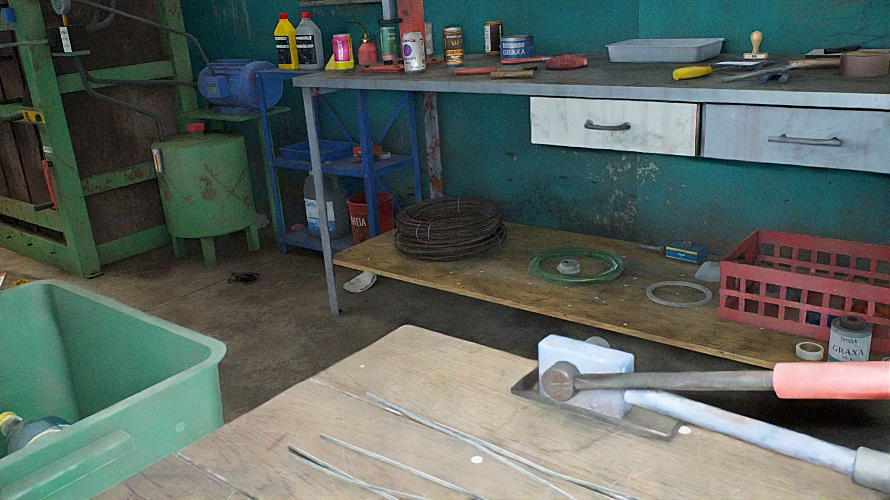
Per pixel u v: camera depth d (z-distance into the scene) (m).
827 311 1.825
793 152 1.590
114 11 3.024
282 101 3.639
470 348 0.782
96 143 3.375
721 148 1.684
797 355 1.799
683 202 2.515
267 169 3.458
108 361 1.229
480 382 0.715
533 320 2.607
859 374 0.474
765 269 1.890
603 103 1.831
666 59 2.141
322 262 3.318
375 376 0.740
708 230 2.489
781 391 0.506
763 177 2.325
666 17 2.363
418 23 2.524
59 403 1.355
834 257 2.058
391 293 2.927
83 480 0.867
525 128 2.817
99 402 1.294
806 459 0.537
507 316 2.653
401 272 2.516
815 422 1.914
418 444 0.625
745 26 2.224
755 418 1.951
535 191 2.875
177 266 3.404
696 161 2.444
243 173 3.361
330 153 3.168
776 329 1.925
